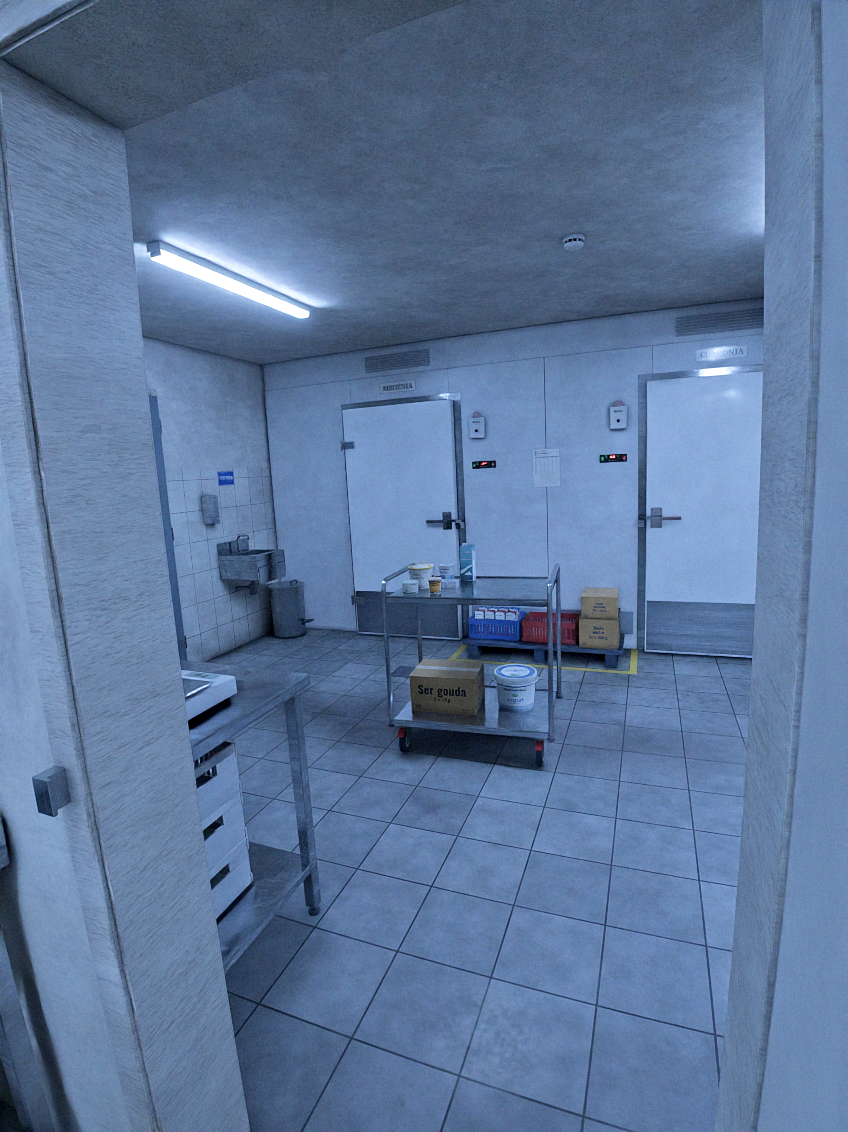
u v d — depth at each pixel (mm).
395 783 2681
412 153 1874
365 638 5105
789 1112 388
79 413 833
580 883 1960
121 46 703
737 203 2329
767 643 590
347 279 3094
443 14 1276
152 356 4095
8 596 861
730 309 3832
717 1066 1303
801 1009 380
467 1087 1299
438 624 4917
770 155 557
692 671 3892
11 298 740
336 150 1831
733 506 3933
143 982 941
